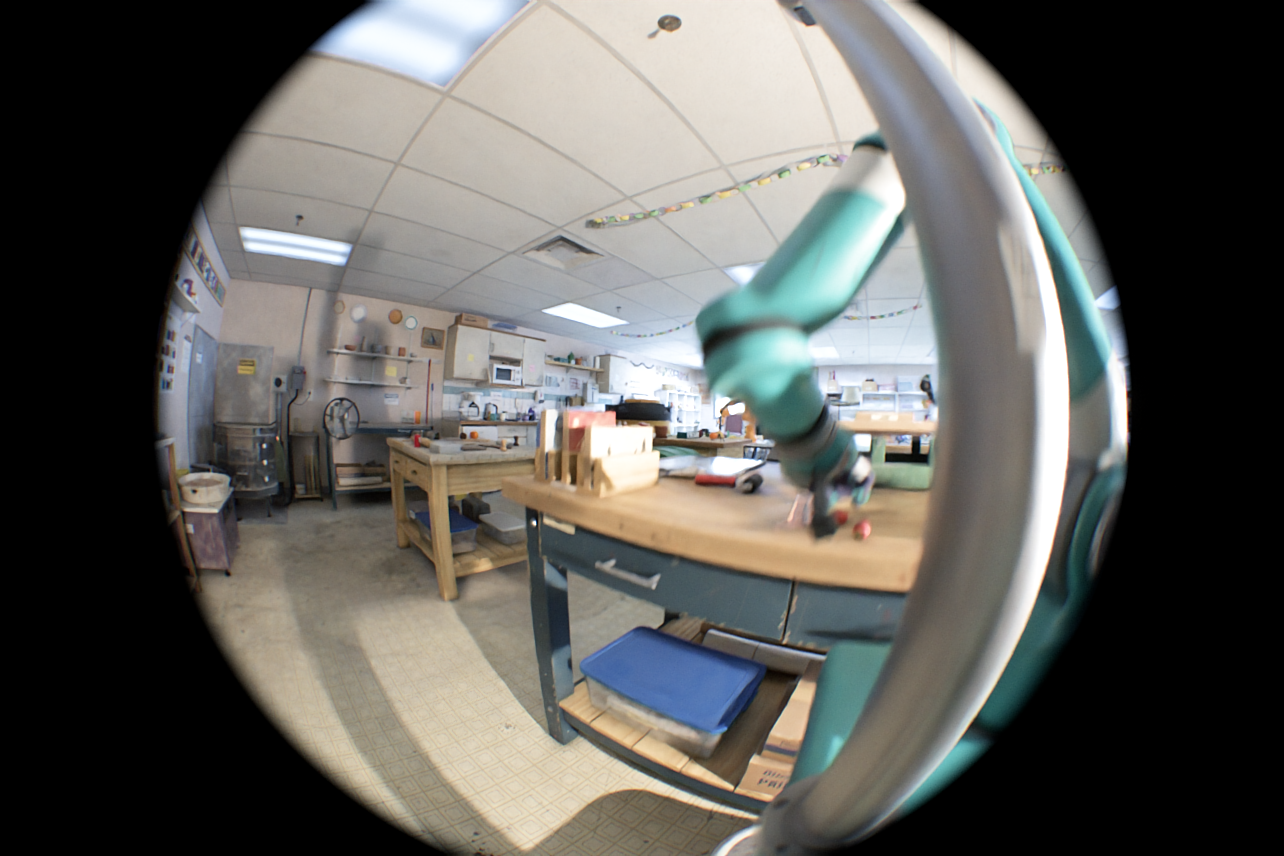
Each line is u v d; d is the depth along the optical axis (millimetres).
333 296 2818
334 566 1479
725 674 691
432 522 1557
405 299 3470
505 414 4756
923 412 6049
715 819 414
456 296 3557
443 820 279
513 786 499
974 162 50
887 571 315
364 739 448
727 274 2961
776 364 199
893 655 77
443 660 1033
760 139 1237
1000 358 56
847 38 71
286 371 2406
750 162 1425
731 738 580
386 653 942
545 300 3870
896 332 4085
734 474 889
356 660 813
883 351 5388
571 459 712
